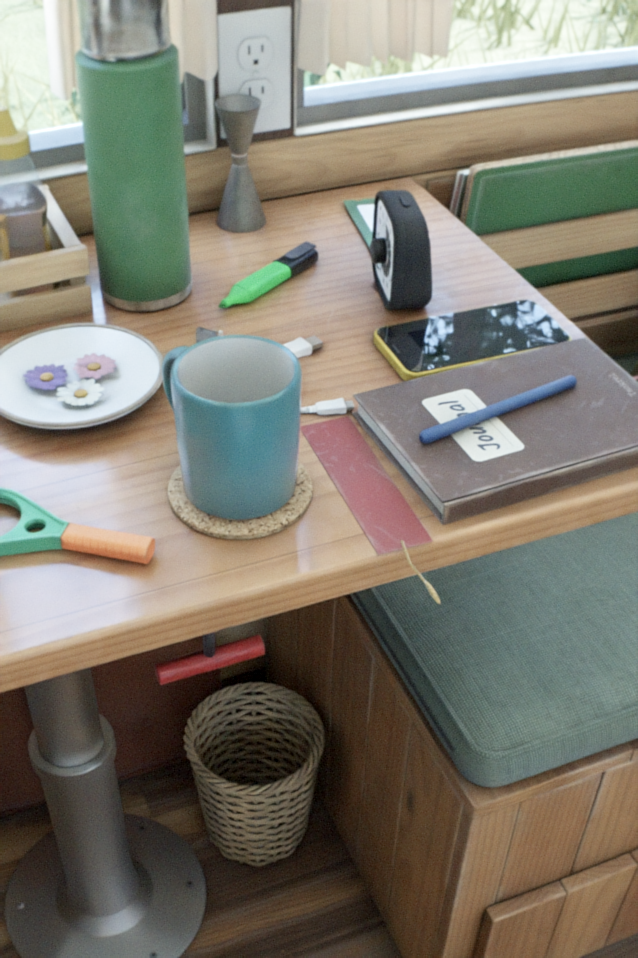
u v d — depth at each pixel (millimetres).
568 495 797
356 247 1051
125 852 1317
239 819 1488
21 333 949
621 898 1234
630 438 814
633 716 1024
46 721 1117
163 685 1457
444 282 1006
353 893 1414
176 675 824
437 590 1118
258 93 1041
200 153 1069
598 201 1198
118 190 891
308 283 1004
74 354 911
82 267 941
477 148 1175
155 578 739
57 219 968
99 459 827
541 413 835
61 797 1195
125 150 866
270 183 1116
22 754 1430
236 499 752
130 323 958
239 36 999
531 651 1056
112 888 1330
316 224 1084
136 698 1452
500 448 805
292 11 1003
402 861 1249
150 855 1442
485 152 1182
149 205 901
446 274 1016
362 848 1386
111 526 775
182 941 1363
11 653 694
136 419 861
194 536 767
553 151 1212
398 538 764
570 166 1147
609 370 876
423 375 888
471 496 768
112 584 735
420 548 764
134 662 1427
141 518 781
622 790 1099
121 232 917
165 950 1353
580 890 1175
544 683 1031
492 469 789
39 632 706
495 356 903
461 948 1206
